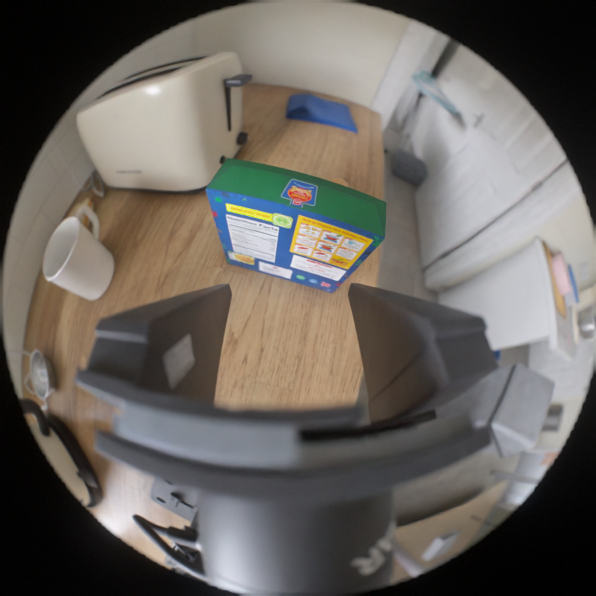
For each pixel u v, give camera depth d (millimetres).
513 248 713
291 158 321
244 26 199
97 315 206
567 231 374
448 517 690
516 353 1426
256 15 160
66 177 185
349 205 146
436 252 1239
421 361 59
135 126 136
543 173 342
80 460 116
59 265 153
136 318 54
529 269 606
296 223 153
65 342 181
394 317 80
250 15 157
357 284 135
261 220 159
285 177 144
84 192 246
